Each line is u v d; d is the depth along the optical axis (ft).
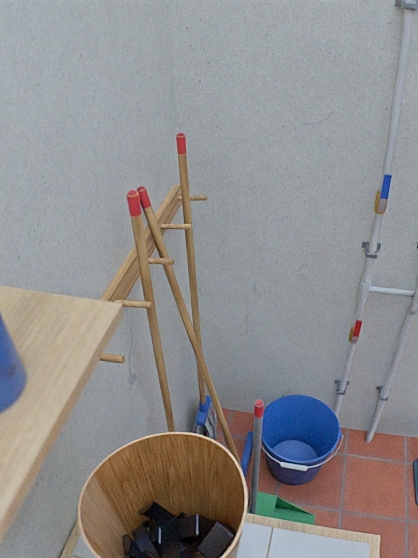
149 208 3.516
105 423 3.413
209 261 5.069
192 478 2.689
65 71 2.311
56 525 2.785
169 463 2.626
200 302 5.484
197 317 4.813
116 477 2.477
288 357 5.684
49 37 2.119
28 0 1.906
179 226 3.858
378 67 3.406
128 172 3.285
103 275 3.107
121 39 2.862
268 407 5.647
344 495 5.507
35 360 1.571
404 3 2.902
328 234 4.479
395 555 4.847
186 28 3.600
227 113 3.984
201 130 4.147
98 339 1.638
